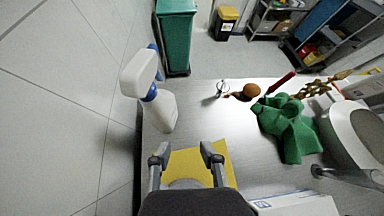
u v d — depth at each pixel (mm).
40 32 120
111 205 226
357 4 906
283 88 421
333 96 331
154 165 75
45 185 115
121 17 343
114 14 300
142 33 581
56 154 133
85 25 194
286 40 1730
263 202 242
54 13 136
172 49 1096
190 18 812
